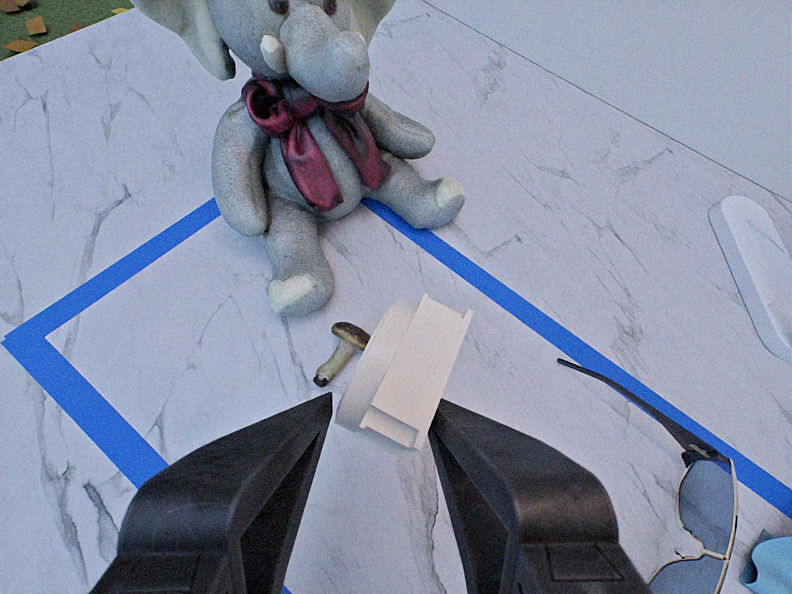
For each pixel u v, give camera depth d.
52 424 0.259
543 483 0.067
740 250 0.362
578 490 0.066
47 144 0.363
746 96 0.381
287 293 0.267
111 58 0.423
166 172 0.361
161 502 0.062
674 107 0.426
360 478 0.261
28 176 0.345
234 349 0.292
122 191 0.347
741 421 0.304
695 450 0.265
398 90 0.445
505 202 0.384
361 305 0.318
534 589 0.056
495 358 0.308
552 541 0.063
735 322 0.345
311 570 0.236
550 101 0.461
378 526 0.249
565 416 0.293
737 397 0.313
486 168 0.402
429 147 0.331
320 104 0.256
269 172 0.299
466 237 0.360
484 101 0.450
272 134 0.259
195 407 0.271
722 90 0.390
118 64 0.420
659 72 0.413
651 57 0.408
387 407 0.113
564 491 0.065
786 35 0.336
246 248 0.333
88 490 0.244
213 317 0.302
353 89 0.202
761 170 0.416
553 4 0.433
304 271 0.275
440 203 0.322
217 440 0.085
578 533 0.063
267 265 0.327
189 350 0.289
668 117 0.437
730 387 0.316
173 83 0.415
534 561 0.060
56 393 0.267
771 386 0.320
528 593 0.059
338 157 0.284
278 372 0.287
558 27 0.445
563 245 0.366
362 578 0.236
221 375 0.283
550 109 0.455
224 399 0.275
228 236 0.336
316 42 0.211
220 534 0.060
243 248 0.332
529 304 0.333
